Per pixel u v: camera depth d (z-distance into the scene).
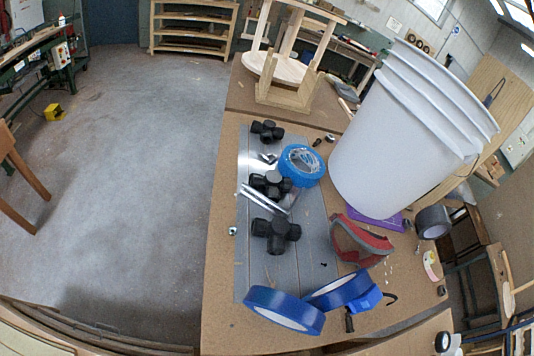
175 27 2.210
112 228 0.956
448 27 1.699
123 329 0.686
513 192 0.765
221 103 1.851
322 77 0.553
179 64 2.246
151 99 1.684
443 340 0.246
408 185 0.332
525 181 0.629
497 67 0.535
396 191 0.357
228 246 0.345
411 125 0.267
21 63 0.686
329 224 0.420
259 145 0.515
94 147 1.227
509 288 0.533
